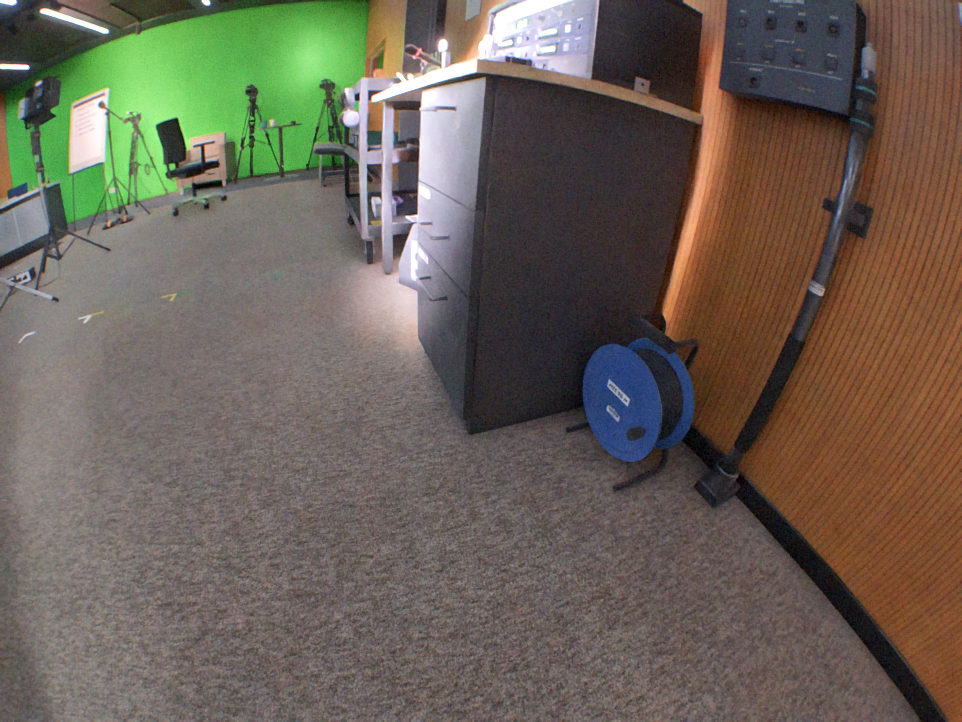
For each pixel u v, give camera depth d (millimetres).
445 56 721
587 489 854
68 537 514
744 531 747
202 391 1003
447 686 490
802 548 647
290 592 587
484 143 602
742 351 792
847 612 508
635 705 458
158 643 427
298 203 3106
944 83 207
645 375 751
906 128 318
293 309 1450
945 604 292
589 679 504
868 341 501
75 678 287
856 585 507
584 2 550
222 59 3774
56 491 592
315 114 4925
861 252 482
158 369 1062
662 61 618
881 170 396
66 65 2348
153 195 4392
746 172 673
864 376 517
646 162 735
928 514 375
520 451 941
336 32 4270
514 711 460
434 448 928
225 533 657
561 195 711
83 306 1416
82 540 525
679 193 815
